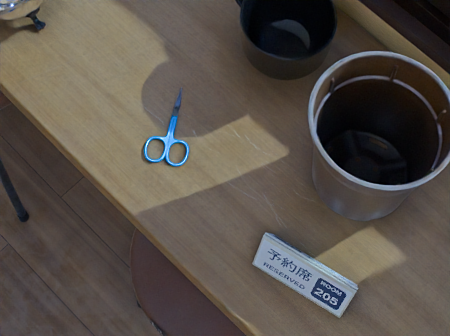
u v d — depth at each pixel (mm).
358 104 982
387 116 993
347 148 1027
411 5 1022
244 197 1007
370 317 948
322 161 886
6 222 1779
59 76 1074
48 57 1085
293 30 1086
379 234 987
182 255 979
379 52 902
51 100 1060
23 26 1105
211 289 963
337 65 895
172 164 1021
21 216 1758
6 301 1711
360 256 977
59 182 1815
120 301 1711
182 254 980
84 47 1091
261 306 955
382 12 1045
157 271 1262
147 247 1277
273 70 1017
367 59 906
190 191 1011
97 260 1745
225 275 969
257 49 992
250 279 967
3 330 1686
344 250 980
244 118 1048
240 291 962
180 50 1088
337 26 1101
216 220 996
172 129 1039
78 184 1813
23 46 1093
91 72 1076
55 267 1740
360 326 944
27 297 1714
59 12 1113
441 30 1010
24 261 1745
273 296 959
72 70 1077
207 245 984
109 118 1050
